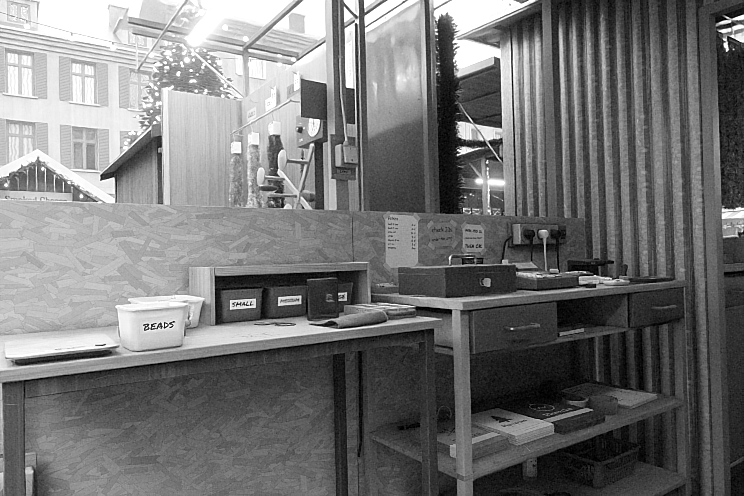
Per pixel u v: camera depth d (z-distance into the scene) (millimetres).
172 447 1485
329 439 1765
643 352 2382
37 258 1318
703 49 2164
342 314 1541
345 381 1739
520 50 2936
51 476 1323
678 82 2250
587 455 2339
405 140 2554
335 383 1735
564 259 2486
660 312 1976
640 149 2378
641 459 2408
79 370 912
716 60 2172
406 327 1310
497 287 1659
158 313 1004
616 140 2487
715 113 2156
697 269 2189
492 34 3160
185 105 3007
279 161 2080
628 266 2431
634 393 2151
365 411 1809
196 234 1537
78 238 1369
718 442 2136
